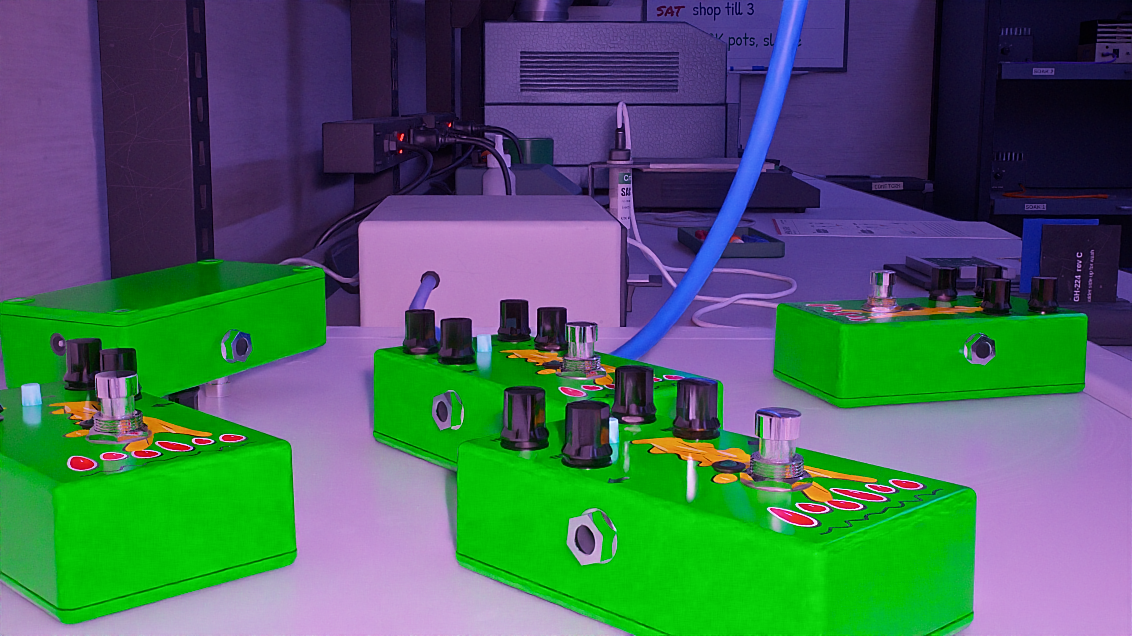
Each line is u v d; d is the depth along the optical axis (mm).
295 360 608
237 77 1445
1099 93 4950
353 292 1028
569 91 2193
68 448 326
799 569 259
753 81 4966
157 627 300
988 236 1570
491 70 2189
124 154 760
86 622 303
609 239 845
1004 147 4979
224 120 1389
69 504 296
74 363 390
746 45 4930
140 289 496
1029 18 4905
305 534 365
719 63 2190
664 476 304
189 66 754
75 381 390
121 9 748
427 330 448
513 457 320
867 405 518
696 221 1752
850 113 4987
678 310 495
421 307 728
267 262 1598
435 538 362
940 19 4876
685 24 2179
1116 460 444
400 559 345
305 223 1839
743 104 4979
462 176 1644
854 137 5001
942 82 4869
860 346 512
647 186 1873
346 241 1150
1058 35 4915
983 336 521
